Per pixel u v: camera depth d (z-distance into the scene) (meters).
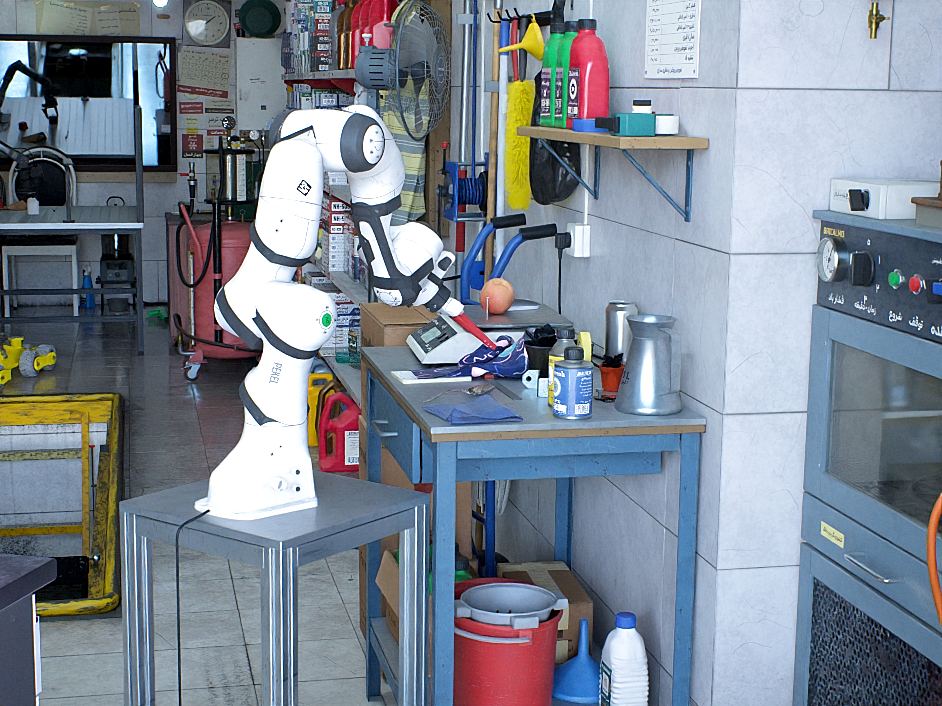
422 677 2.862
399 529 2.758
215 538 2.601
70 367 8.045
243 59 10.054
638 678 3.056
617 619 3.073
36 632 1.940
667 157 3.065
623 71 3.324
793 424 2.837
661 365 2.893
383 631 3.614
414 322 3.715
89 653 4.006
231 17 10.226
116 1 10.056
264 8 10.152
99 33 10.062
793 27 2.711
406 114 5.145
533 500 4.168
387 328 3.690
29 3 9.945
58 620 4.243
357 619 4.289
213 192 7.503
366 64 4.830
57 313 9.933
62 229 8.245
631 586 3.354
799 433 2.843
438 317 3.592
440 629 2.842
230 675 3.869
